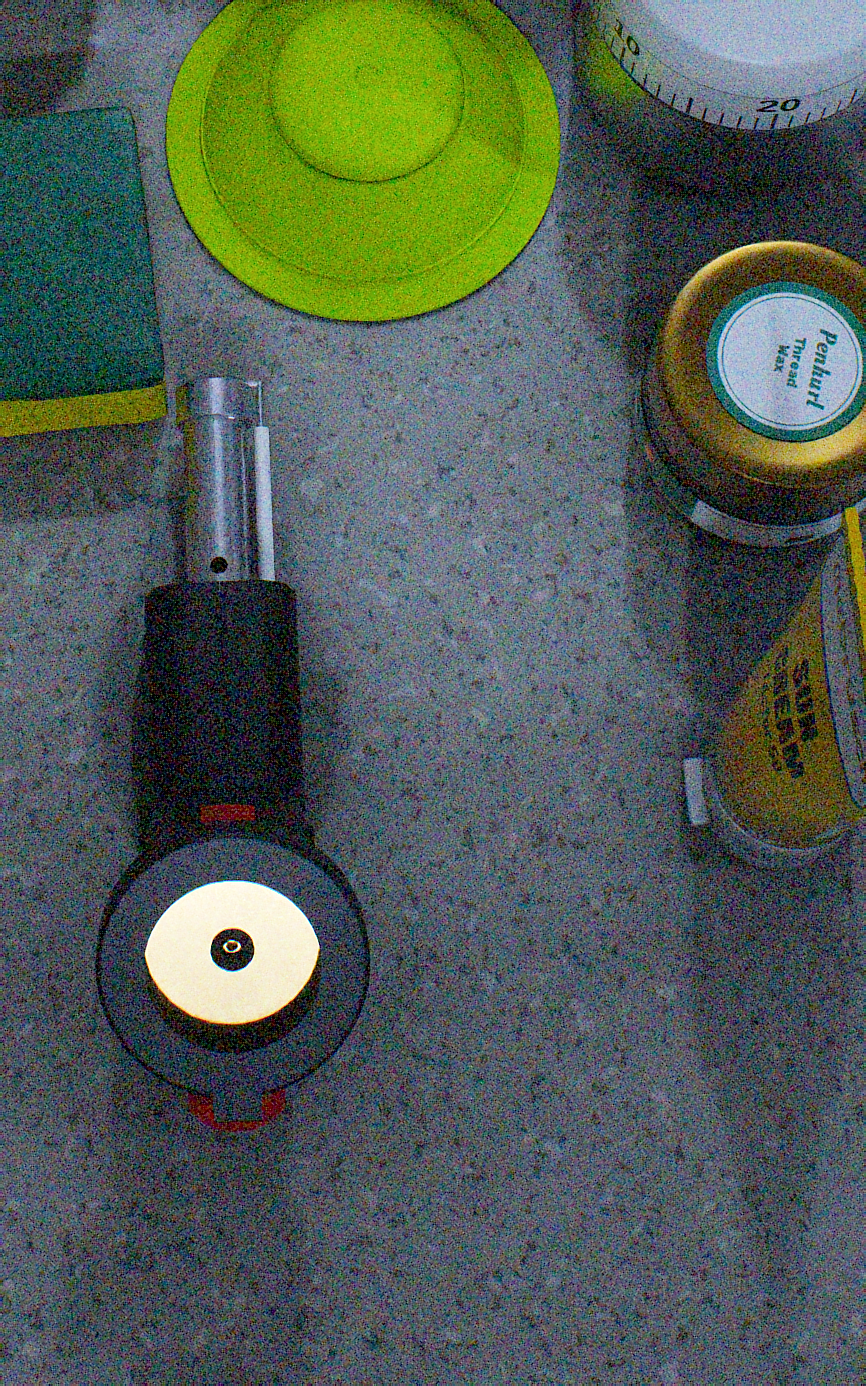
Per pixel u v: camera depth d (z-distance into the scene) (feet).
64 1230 1.873
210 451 2.004
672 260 2.132
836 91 2.011
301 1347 1.847
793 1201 1.884
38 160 2.074
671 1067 1.915
